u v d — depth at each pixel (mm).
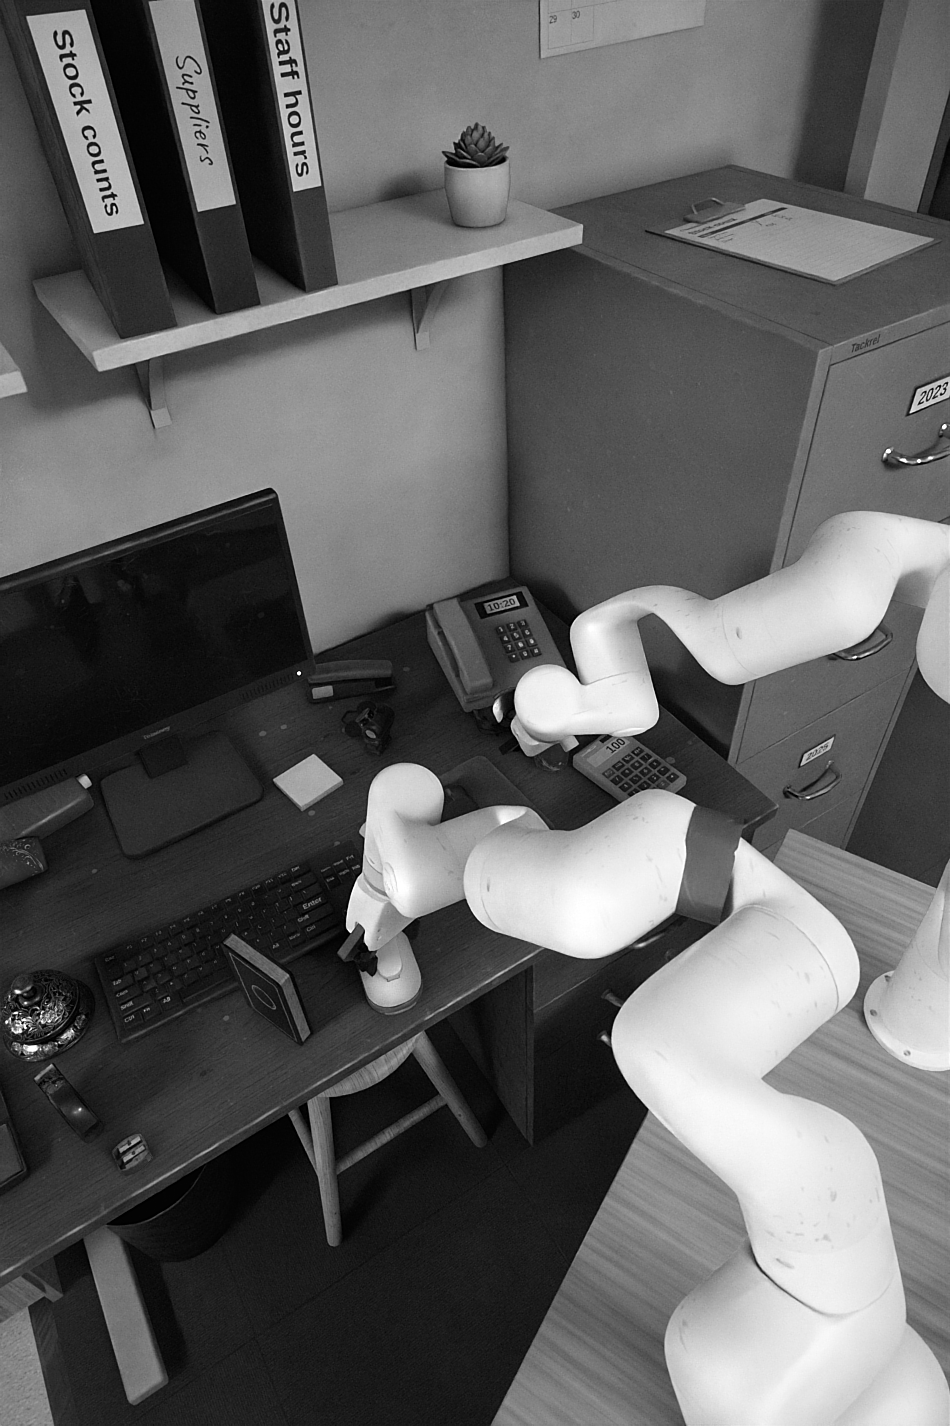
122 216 845
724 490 1161
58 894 1227
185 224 920
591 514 1446
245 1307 1507
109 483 1249
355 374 1353
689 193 1386
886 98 1355
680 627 846
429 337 1384
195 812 1301
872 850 2106
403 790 859
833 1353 509
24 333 1088
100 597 1086
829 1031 1065
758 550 1152
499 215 1112
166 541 1090
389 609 1666
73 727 1172
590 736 1391
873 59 1348
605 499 1396
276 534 1167
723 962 533
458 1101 1558
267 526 1153
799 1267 512
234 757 1377
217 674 1247
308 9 1051
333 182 1177
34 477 1191
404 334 1358
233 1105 1007
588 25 1234
